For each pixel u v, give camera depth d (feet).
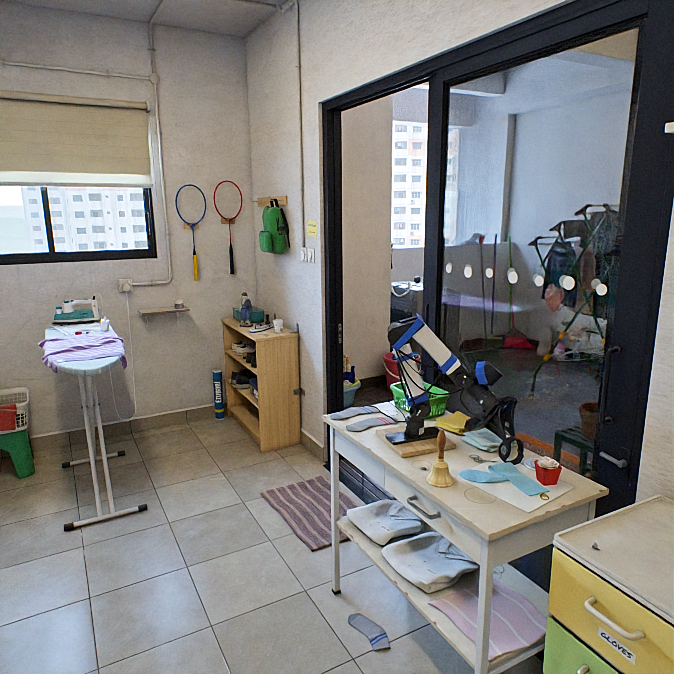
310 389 11.329
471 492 4.909
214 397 13.331
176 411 13.158
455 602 5.533
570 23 5.168
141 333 12.430
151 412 12.896
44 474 10.748
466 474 5.207
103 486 10.241
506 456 5.349
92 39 10.875
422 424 5.897
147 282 12.222
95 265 11.692
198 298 12.908
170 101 11.782
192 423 13.255
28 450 10.659
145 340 12.504
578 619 3.984
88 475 10.681
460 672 6.038
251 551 8.219
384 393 15.282
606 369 5.090
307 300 10.946
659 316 4.622
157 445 12.021
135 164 11.569
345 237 14.505
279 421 11.649
